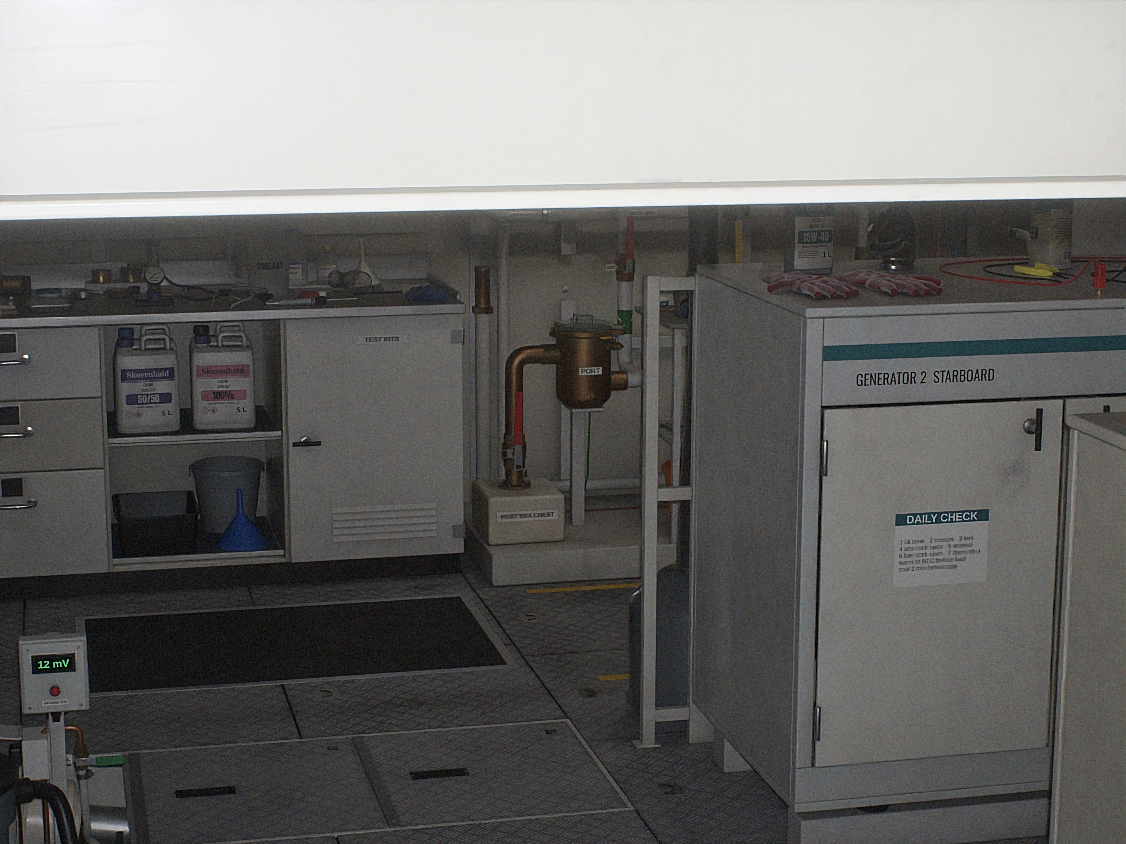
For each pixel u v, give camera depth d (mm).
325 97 817
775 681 4419
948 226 7339
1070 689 3111
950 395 4241
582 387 6578
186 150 809
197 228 6742
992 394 4262
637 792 4782
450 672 5637
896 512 4246
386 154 827
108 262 6697
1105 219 5257
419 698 5426
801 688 4286
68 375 6159
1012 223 7391
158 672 5625
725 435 4682
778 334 4309
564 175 844
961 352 4228
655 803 4716
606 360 6598
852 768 4346
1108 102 892
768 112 859
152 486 6862
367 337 6338
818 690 4281
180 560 6393
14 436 6108
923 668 4325
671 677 5150
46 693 4193
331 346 6320
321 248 6774
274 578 6484
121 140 803
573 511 6796
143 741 5102
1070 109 889
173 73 802
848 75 864
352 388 6358
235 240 6789
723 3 846
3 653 5787
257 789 4794
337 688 5503
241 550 6503
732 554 4669
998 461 4277
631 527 6782
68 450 6199
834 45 860
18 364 6075
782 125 861
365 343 6340
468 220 6950
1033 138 887
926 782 4391
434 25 822
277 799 4734
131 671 5632
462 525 6515
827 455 4180
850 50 862
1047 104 886
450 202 808
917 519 4259
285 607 6234
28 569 6237
